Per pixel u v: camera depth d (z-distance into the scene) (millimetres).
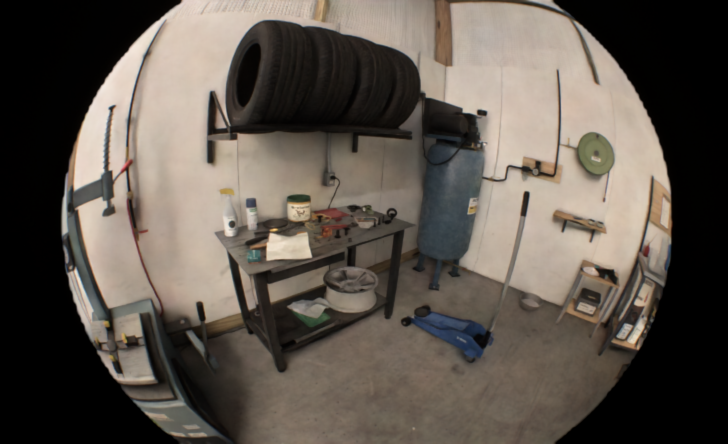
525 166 2106
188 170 1250
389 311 2008
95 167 766
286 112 997
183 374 798
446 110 2213
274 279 1191
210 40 991
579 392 973
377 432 1035
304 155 1752
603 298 1703
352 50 1004
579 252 1908
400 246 1814
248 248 1284
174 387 604
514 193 2320
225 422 913
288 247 1321
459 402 1226
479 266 2763
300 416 1105
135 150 967
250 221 1485
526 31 1681
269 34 757
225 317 1678
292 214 1661
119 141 860
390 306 1991
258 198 1624
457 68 2360
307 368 1491
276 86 864
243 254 1217
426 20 2187
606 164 1424
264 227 1572
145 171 1057
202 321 972
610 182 1549
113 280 998
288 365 1494
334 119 1200
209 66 1083
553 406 967
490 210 2548
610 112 1321
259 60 1201
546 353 1526
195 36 900
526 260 2347
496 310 1510
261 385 1285
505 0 1552
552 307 2112
